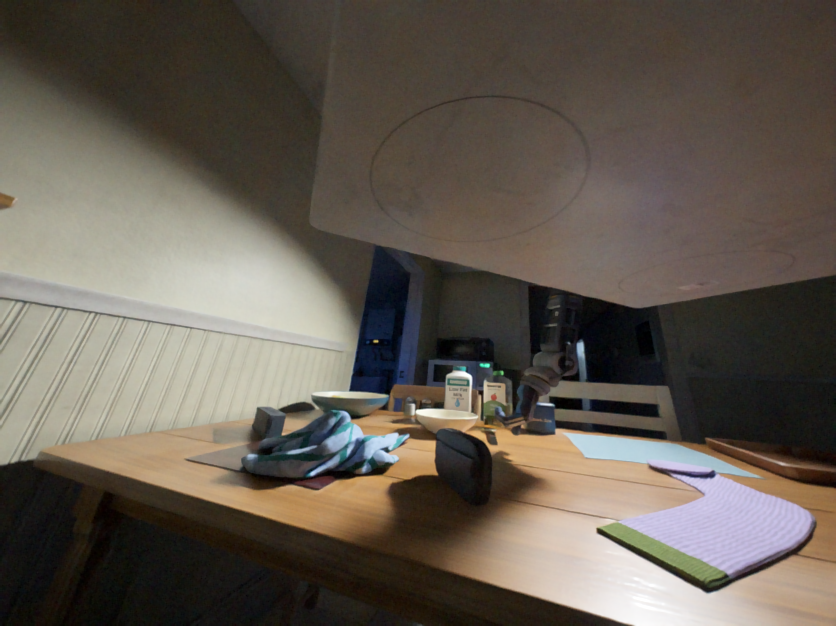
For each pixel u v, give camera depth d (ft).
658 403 3.019
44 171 1.542
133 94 1.910
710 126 0.389
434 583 0.692
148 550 1.919
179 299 2.134
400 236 0.750
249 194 2.712
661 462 1.660
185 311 2.114
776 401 5.641
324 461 1.326
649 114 0.377
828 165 0.444
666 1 0.266
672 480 1.469
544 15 0.281
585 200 0.561
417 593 0.696
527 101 0.368
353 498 1.060
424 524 0.903
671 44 0.299
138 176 1.923
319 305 3.606
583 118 0.388
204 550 2.250
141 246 1.928
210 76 2.395
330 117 0.408
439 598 0.679
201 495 1.018
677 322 6.663
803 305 6.035
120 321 1.817
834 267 0.792
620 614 0.590
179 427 2.111
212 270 2.367
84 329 1.667
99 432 1.714
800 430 5.393
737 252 0.737
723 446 2.134
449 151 0.457
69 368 1.608
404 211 0.633
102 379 1.732
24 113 1.485
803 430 5.380
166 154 2.080
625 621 0.573
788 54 0.302
